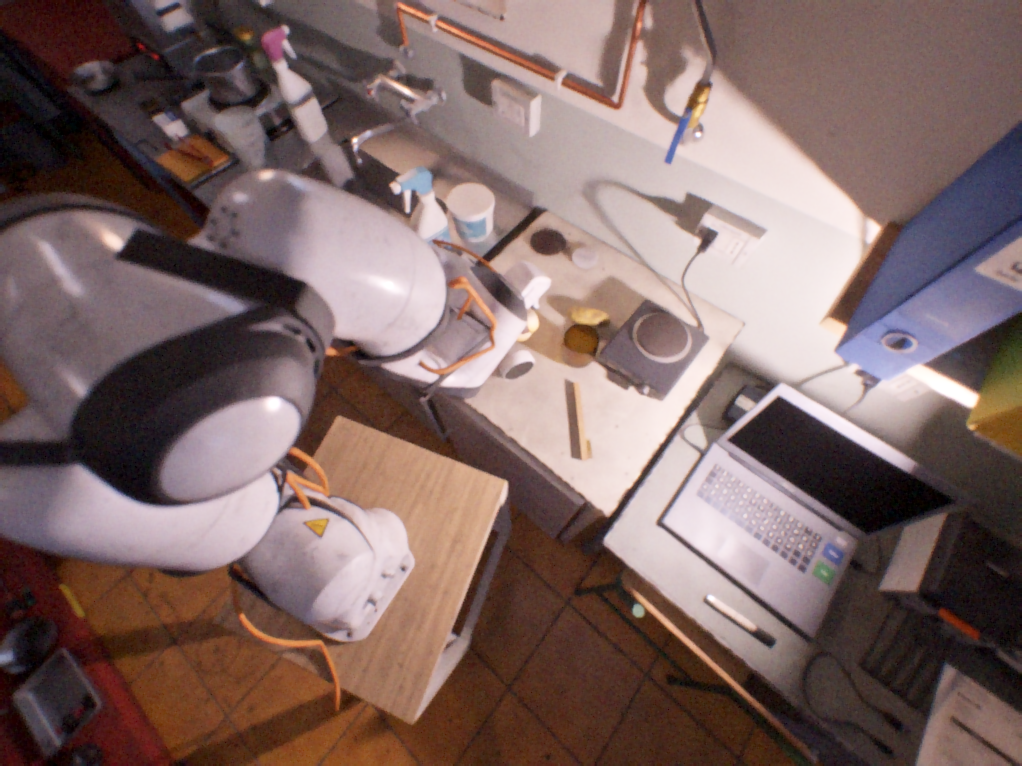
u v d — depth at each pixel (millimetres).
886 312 483
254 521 364
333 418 1879
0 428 246
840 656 831
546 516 1300
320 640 727
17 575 1439
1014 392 482
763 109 675
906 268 518
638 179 917
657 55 721
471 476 857
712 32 649
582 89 833
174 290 214
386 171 1325
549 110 943
